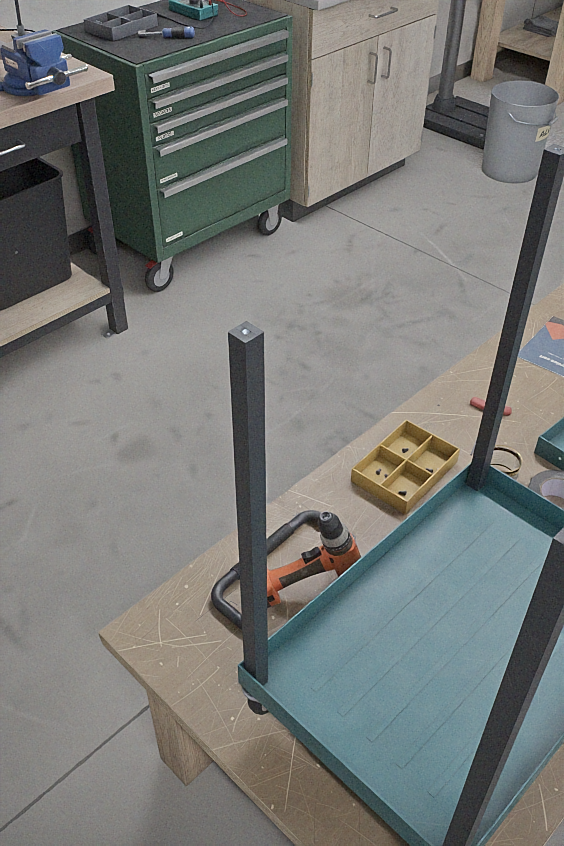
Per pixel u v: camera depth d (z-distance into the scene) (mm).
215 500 2373
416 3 3282
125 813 1734
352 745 1181
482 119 4189
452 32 4011
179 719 1372
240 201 3163
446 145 4081
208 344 2905
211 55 2703
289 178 3299
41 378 2767
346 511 1689
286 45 2938
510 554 1432
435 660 1281
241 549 1029
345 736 1191
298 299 3109
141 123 2653
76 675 1967
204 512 2340
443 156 3992
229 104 2848
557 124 4267
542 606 666
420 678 1258
